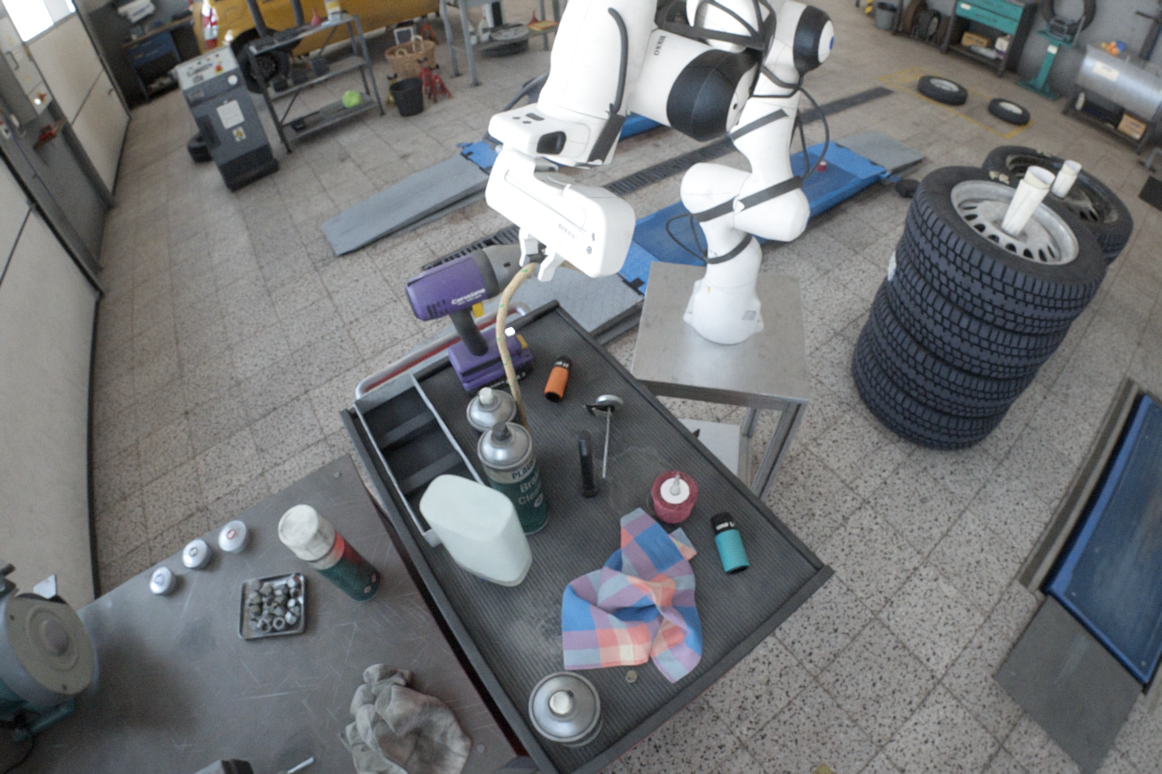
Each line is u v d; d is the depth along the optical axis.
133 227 3.550
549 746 0.594
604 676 0.648
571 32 0.445
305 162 3.824
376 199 3.213
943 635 1.466
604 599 0.686
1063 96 4.474
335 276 2.823
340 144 3.962
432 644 0.803
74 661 0.673
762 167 0.904
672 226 2.673
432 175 3.290
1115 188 3.199
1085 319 2.301
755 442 2.001
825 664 1.466
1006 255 1.308
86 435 2.130
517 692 0.640
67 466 1.853
